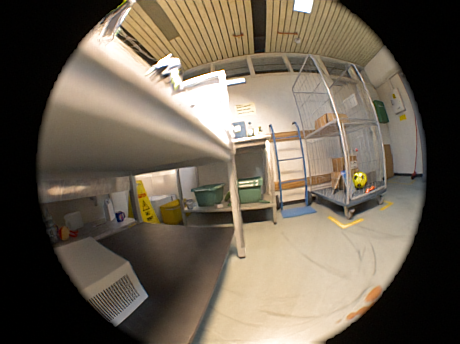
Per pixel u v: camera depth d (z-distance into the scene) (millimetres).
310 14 729
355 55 1124
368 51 784
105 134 172
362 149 1537
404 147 871
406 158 840
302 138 1663
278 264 596
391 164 1237
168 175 2011
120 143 245
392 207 540
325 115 1134
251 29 1204
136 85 95
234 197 730
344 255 449
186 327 128
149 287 246
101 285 95
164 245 550
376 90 1279
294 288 383
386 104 1129
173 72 416
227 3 760
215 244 568
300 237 826
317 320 160
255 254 747
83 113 50
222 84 768
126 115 88
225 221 1461
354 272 293
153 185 2070
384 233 374
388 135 1286
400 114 794
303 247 691
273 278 491
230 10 841
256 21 1105
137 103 101
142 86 101
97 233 580
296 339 110
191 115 215
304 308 249
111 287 117
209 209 1288
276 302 331
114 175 705
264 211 1624
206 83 827
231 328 225
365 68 1292
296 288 378
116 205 1243
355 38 702
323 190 1407
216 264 408
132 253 426
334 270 385
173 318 149
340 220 850
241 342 151
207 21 999
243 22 1068
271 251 746
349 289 220
